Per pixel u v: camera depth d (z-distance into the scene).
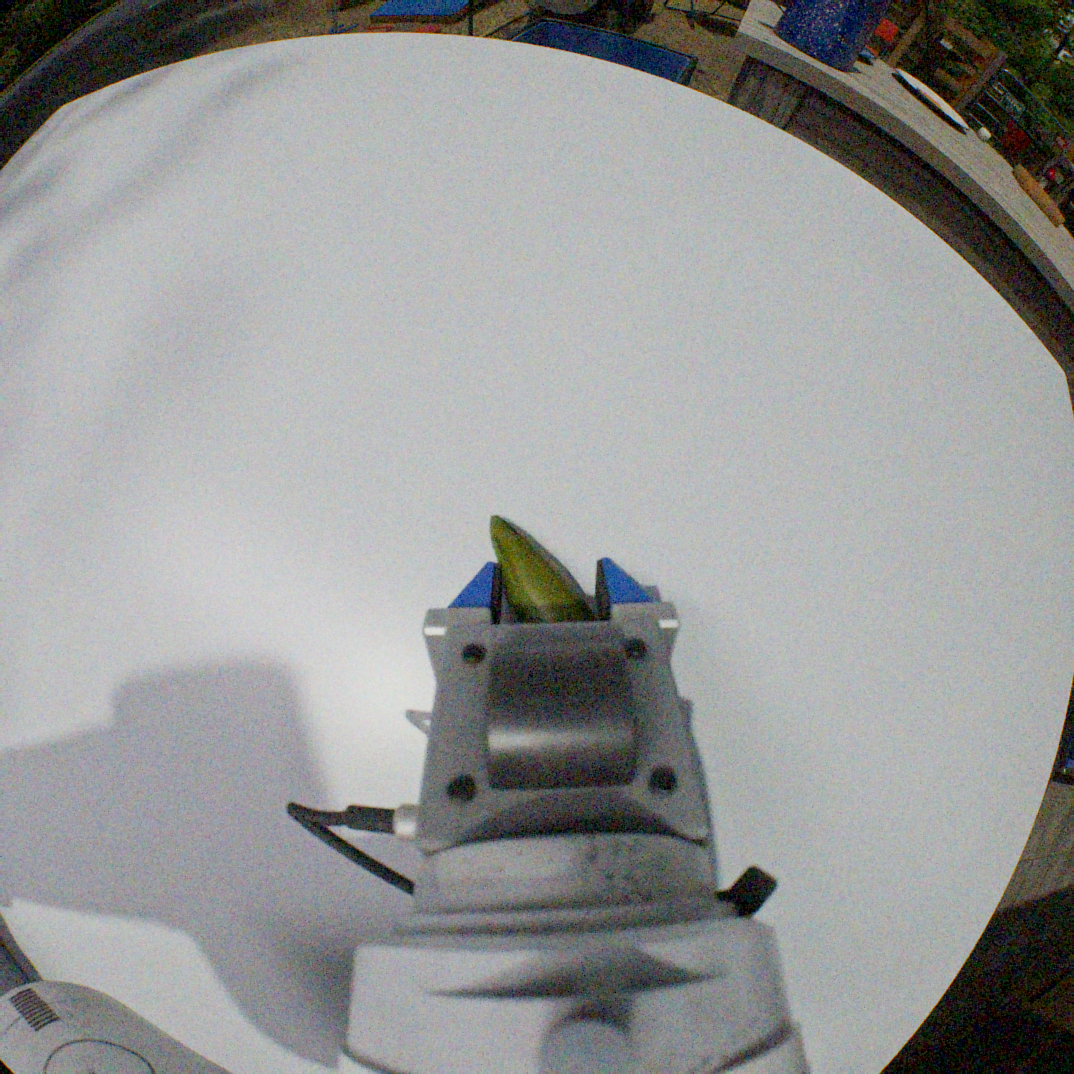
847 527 0.227
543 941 0.052
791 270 0.256
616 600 0.163
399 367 0.217
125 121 0.248
